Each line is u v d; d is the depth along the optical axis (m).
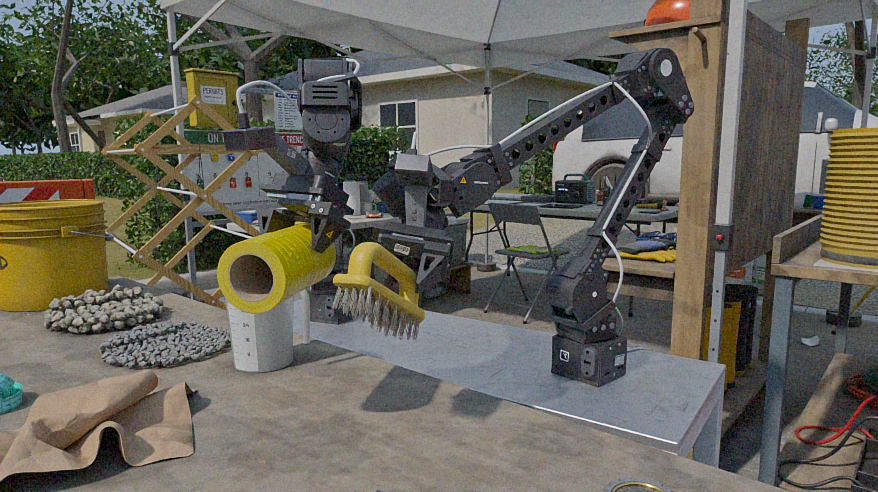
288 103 5.092
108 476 0.621
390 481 0.607
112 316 1.146
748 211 2.043
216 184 1.929
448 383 0.868
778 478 1.615
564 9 4.616
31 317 1.251
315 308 1.332
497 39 5.402
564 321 0.978
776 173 2.322
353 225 3.571
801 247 1.687
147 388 0.748
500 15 5.001
